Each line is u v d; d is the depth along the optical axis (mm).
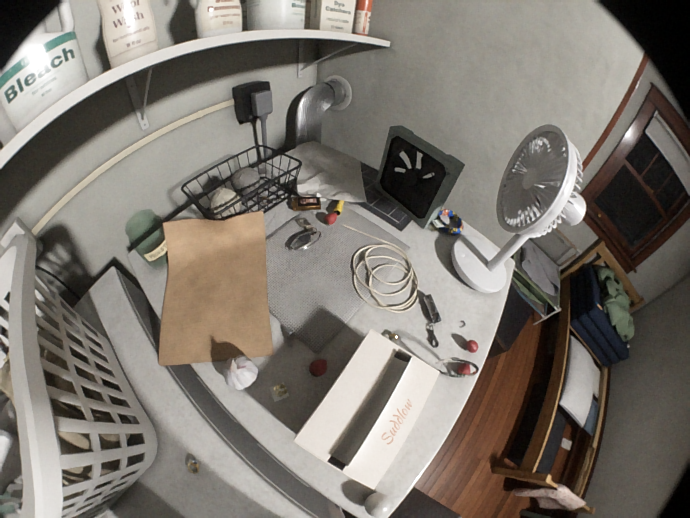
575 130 260
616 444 573
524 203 249
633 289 888
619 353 863
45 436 53
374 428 240
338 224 482
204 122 496
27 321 84
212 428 284
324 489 251
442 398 325
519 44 204
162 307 360
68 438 103
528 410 1143
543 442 802
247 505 227
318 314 370
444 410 315
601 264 1162
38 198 213
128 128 330
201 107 452
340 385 264
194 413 285
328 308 377
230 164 684
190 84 373
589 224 1099
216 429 295
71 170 262
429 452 282
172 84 336
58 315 167
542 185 213
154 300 365
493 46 255
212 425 297
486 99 387
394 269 438
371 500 225
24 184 160
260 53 431
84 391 195
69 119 183
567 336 1150
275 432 287
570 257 1343
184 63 312
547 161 195
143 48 132
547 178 194
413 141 383
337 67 571
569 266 1478
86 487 83
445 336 378
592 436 764
